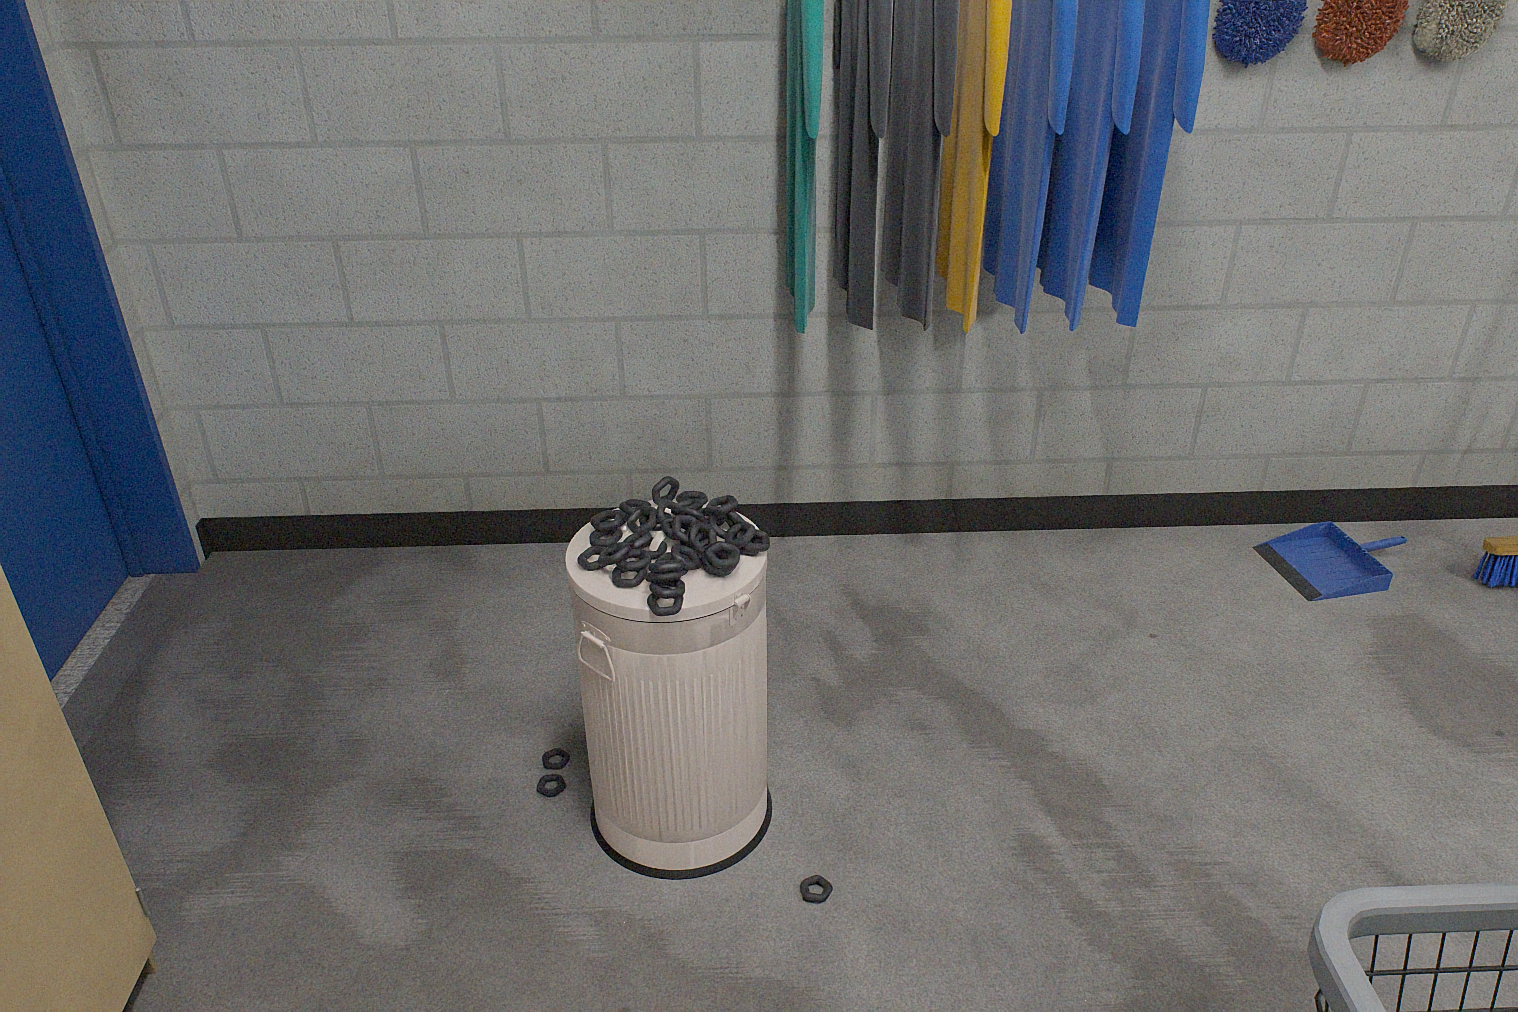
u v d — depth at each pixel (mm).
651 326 2741
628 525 1957
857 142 2082
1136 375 2861
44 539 2552
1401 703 2497
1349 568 2920
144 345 2694
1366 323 2814
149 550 2889
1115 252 2343
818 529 3053
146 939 1870
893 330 2772
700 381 2821
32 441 2517
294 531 2989
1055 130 1967
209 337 2710
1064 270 2332
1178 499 3050
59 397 2624
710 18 2394
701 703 1912
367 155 2509
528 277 2666
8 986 1513
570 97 2464
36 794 1584
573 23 2388
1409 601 2807
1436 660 2618
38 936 1581
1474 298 2791
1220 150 2580
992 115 1953
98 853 1735
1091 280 2426
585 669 1955
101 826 1745
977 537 3054
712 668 1884
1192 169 2600
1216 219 2662
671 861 2092
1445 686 2543
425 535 3012
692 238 2635
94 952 1718
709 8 2384
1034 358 2826
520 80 2442
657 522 1958
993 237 2461
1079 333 2796
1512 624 2729
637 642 1838
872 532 3064
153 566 2914
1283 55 2480
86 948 1697
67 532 2642
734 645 1892
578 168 2542
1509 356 2877
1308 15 2440
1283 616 2759
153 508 2827
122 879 1801
